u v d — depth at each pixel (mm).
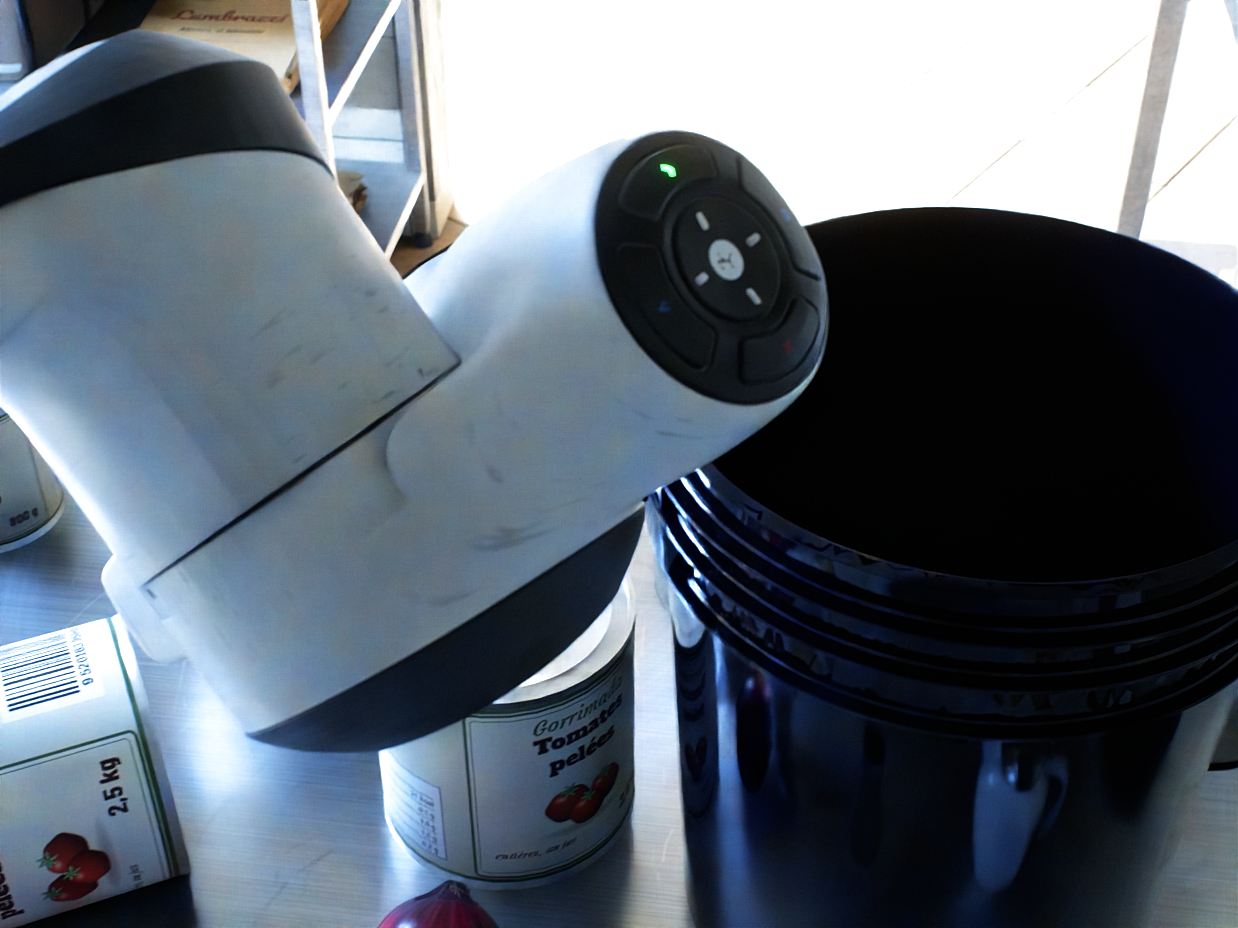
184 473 400
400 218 3093
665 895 1042
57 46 2728
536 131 3670
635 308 402
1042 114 3698
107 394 399
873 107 3732
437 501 404
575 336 404
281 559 400
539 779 993
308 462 399
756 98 3771
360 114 3206
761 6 4130
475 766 983
